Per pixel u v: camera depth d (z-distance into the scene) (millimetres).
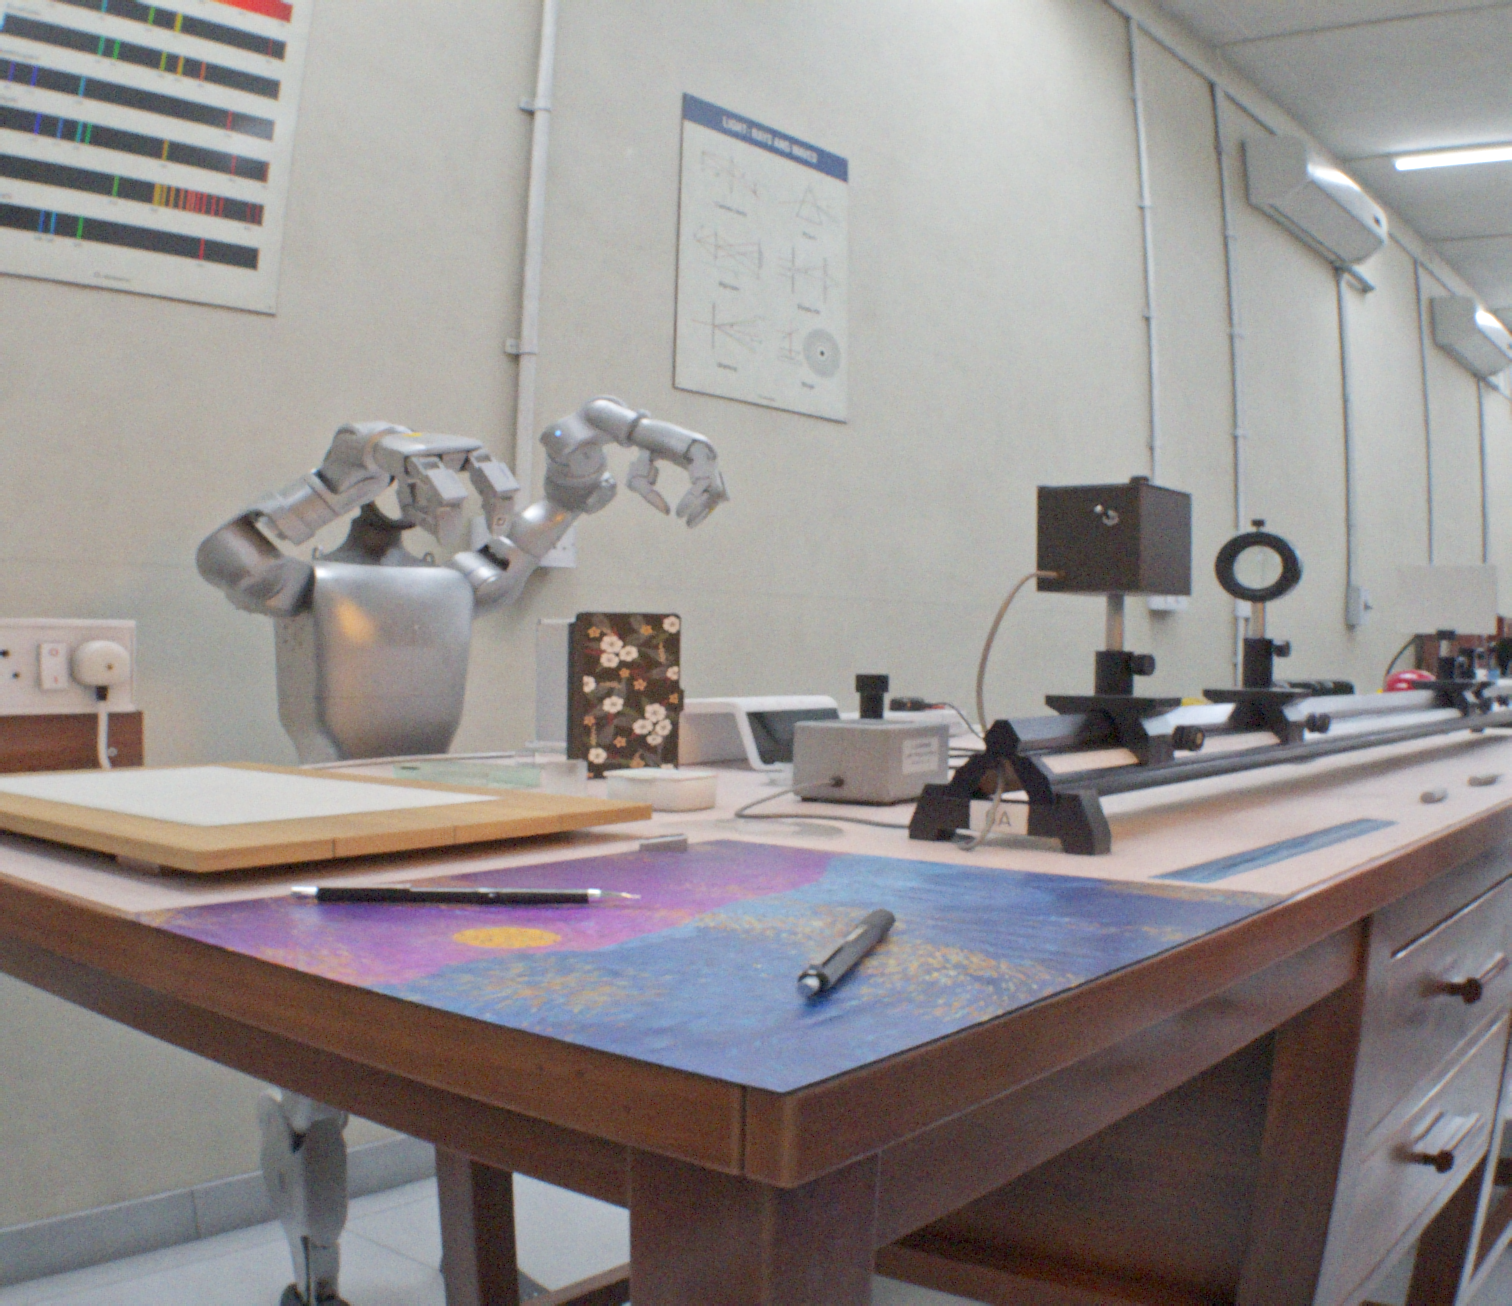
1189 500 930
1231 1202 931
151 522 1792
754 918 596
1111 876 714
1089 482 3746
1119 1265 981
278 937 530
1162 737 905
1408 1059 964
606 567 2428
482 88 2156
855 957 495
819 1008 443
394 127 2034
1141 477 945
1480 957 1130
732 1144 370
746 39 2643
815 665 2871
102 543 1740
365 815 770
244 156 1840
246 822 721
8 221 1591
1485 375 7421
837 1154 373
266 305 1895
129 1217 1747
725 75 2601
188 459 1827
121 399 1745
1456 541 7014
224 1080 1885
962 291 3254
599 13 2338
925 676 3172
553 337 2312
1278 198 4631
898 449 3068
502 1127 466
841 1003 449
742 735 1323
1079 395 3699
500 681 2262
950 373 3219
